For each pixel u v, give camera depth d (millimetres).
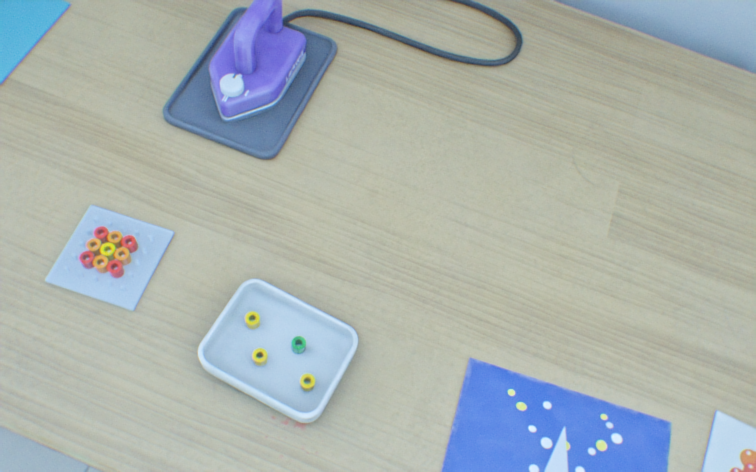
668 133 620
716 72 665
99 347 469
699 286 547
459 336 503
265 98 560
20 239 499
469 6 666
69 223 510
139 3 621
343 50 622
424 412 473
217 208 530
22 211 510
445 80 619
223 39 607
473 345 501
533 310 520
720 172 605
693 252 562
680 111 635
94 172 533
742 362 519
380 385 479
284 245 522
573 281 536
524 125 605
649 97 638
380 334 497
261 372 470
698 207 584
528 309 520
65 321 474
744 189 599
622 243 558
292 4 642
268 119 571
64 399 450
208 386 465
